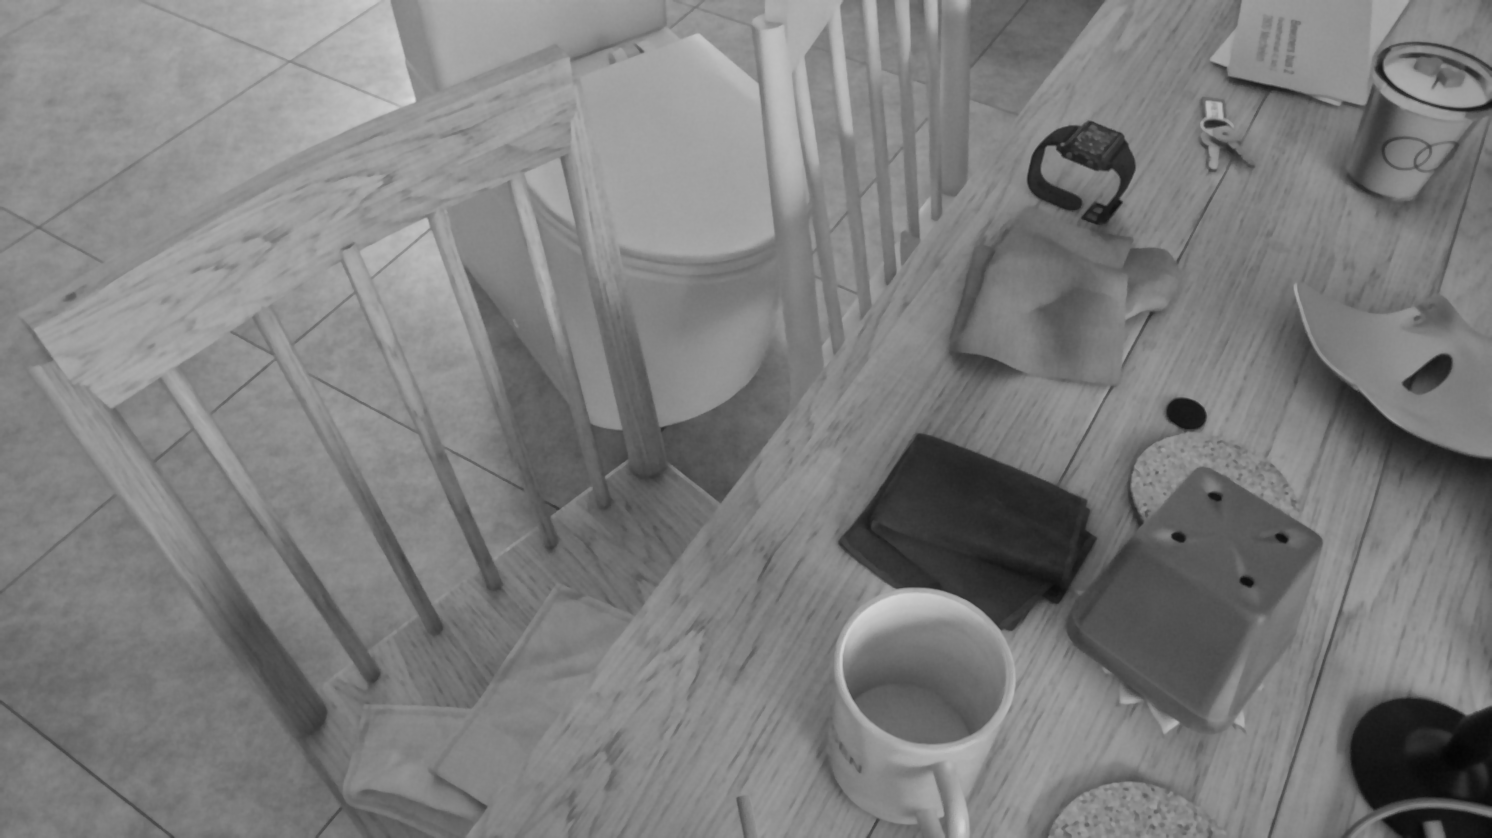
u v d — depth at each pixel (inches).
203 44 92.82
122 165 82.57
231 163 82.65
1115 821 21.72
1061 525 25.98
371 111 86.69
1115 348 29.03
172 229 25.62
